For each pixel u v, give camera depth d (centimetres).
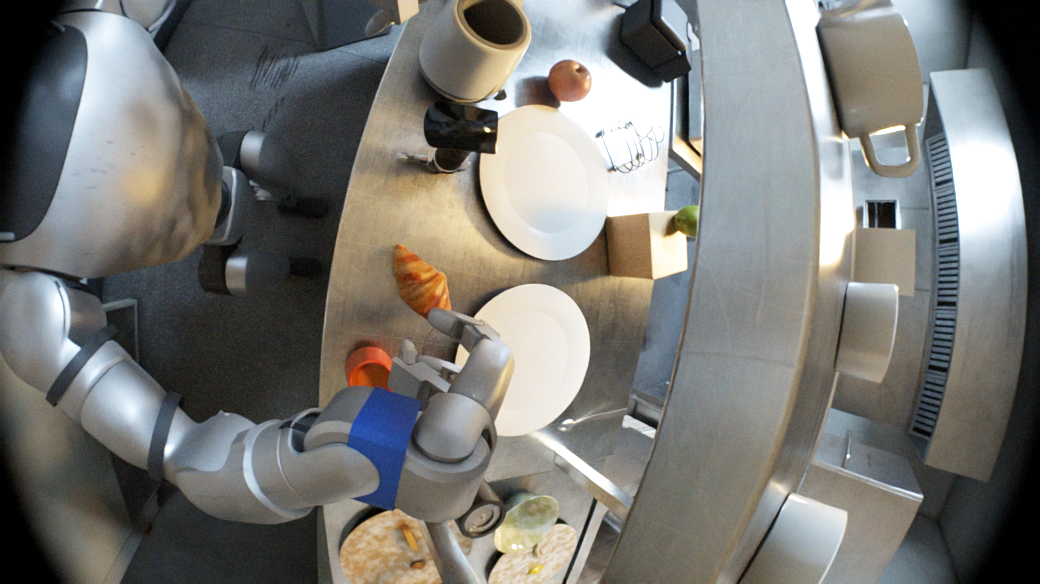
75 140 6.3
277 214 96.2
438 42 29.2
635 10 51.8
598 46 53.3
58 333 6.8
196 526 78.1
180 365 79.1
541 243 50.0
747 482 6.1
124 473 48.9
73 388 7.2
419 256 41.4
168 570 64.5
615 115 57.3
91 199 8.7
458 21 26.3
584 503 70.1
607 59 54.9
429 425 15.3
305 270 102.0
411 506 13.6
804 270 5.9
